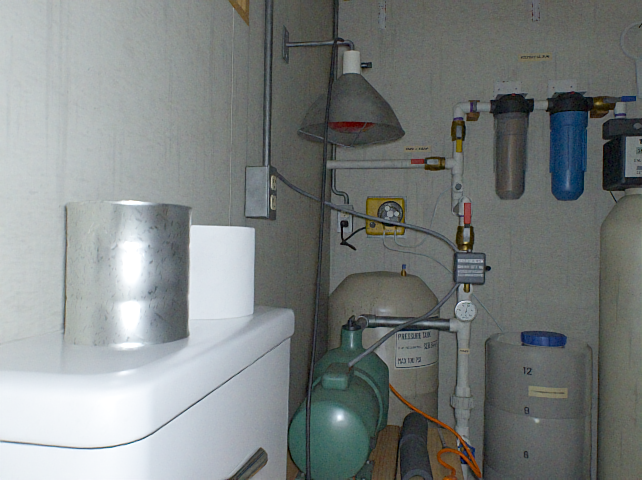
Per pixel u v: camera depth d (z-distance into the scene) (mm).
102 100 575
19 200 458
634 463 1640
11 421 298
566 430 1581
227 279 562
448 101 1995
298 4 1481
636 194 1705
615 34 1895
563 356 1581
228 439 453
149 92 674
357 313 1657
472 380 1973
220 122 916
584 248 1908
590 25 1910
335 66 2052
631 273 1652
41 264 486
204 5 841
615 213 1722
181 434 361
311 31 1662
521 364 1613
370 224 1913
